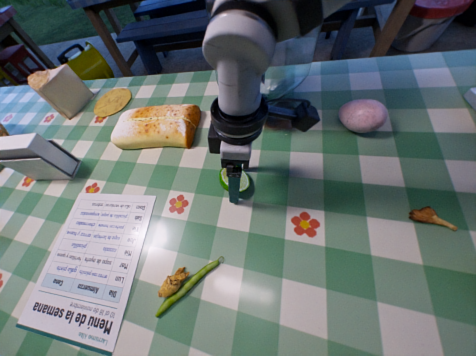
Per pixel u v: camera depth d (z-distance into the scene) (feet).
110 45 5.778
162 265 1.132
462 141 1.075
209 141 0.869
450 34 4.619
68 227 1.417
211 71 1.944
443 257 0.861
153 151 1.595
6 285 1.311
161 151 1.574
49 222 1.489
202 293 1.014
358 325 0.820
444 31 4.707
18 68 7.244
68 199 1.559
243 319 0.921
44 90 1.835
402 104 1.271
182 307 1.004
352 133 1.254
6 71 7.510
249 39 0.453
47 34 12.443
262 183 1.233
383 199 1.028
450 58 1.356
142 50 5.813
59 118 2.191
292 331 0.859
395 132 1.190
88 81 2.459
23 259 1.380
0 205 1.715
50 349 1.055
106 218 1.377
